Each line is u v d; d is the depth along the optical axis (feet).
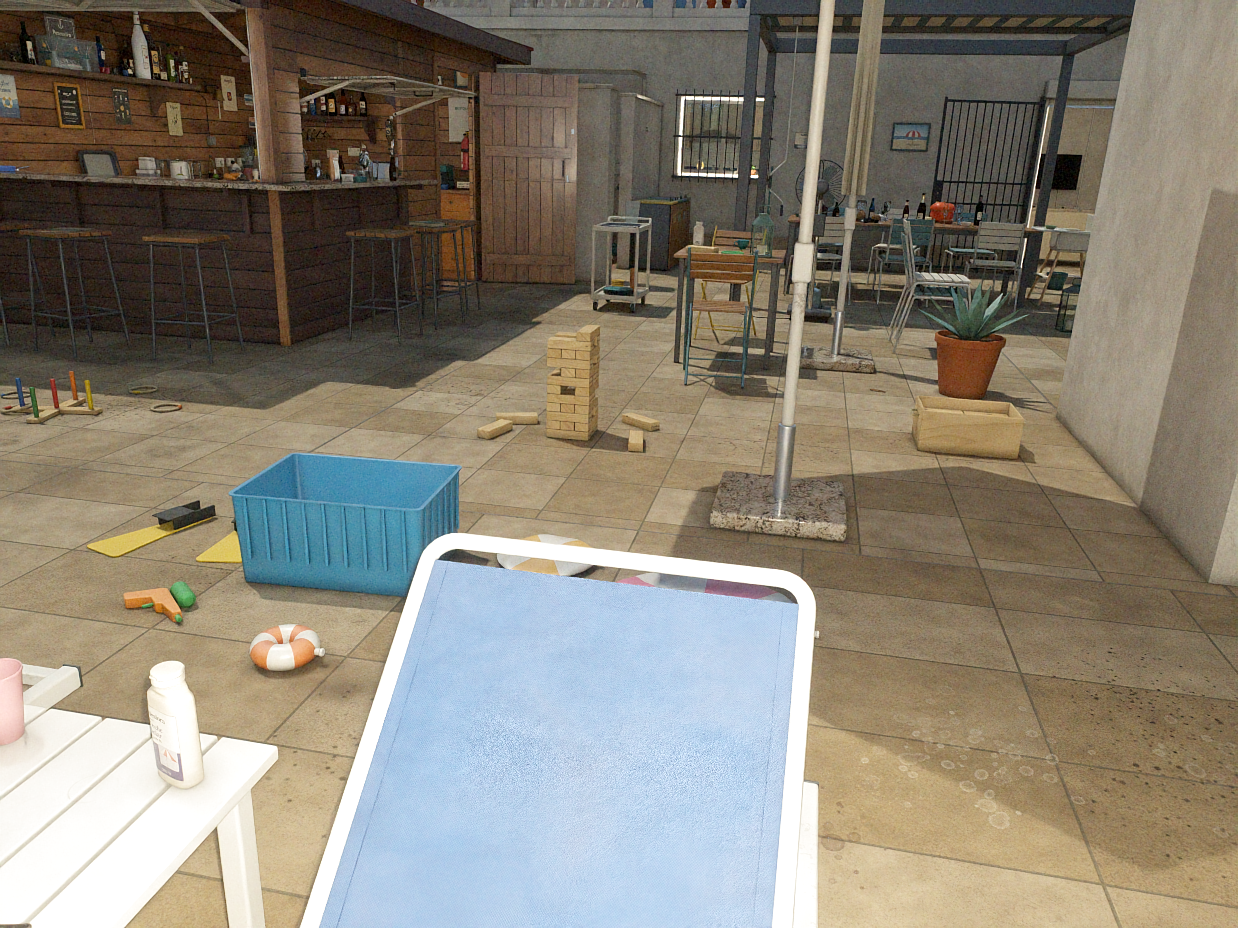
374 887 3.630
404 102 25.497
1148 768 7.081
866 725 7.496
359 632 8.667
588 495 12.347
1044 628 9.183
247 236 20.335
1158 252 12.791
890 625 9.136
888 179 40.005
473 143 30.702
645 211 36.369
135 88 26.630
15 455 13.146
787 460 11.655
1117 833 6.374
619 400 17.198
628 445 14.216
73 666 6.078
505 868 3.624
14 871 3.721
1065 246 30.280
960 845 6.209
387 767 3.876
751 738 3.779
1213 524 10.348
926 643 8.816
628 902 3.509
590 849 3.627
